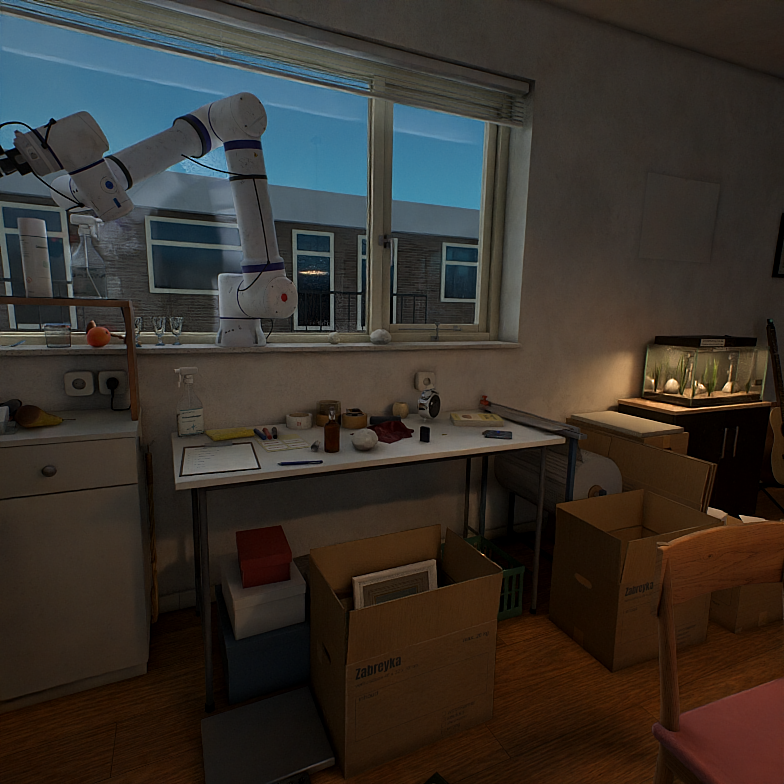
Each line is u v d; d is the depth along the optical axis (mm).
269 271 1836
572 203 2576
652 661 1817
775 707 1027
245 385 2035
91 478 1501
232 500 2089
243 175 1730
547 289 2599
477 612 1445
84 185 1366
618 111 2603
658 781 986
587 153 2564
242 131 1695
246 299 1890
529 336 2600
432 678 1419
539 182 2472
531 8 2302
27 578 1476
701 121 2856
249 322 1992
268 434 1833
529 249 2511
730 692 1687
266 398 2079
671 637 954
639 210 2774
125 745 1437
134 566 1592
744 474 2914
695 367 2643
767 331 3298
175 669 1726
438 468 2495
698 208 2961
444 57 2171
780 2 2333
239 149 1715
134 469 1546
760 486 3293
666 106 2731
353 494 2320
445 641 1418
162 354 1890
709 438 2729
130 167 1565
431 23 2120
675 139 2797
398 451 1715
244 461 1558
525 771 1377
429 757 1410
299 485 2202
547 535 2752
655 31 2554
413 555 1717
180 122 1716
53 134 1290
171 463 1965
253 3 1835
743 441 2859
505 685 1680
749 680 1745
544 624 2007
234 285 1940
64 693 1611
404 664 1369
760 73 2985
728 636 1973
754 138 3058
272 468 1509
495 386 2560
